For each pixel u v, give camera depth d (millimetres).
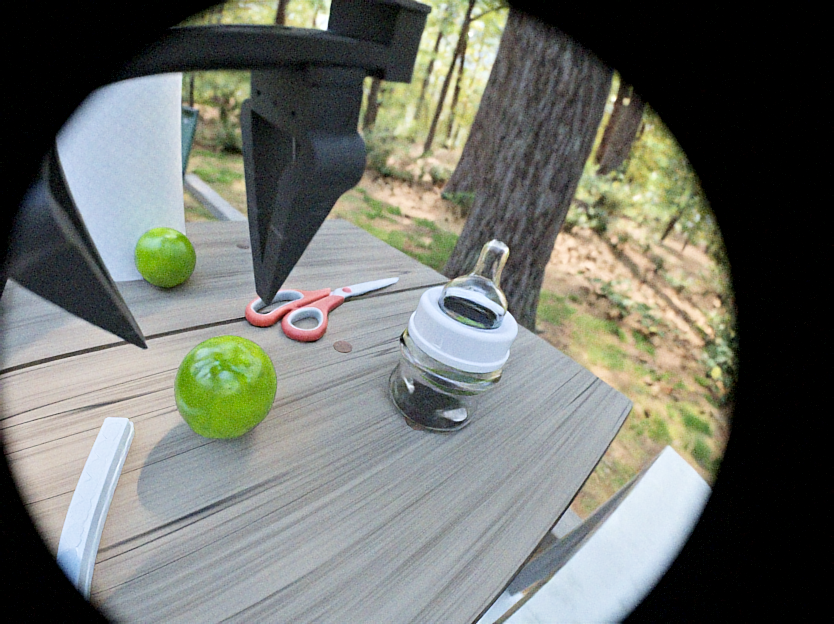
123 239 279
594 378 336
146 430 181
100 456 149
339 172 96
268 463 183
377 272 441
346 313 336
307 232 120
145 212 280
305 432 206
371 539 161
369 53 83
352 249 494
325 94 83
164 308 279
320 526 161
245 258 393
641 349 2402
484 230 1720
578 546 320
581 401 297
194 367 156
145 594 118
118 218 267
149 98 231
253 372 164
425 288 431
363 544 158
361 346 294
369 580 145
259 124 110
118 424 166
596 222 6625
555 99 1294
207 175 3974
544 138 1398
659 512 332
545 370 328
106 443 155
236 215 2590
